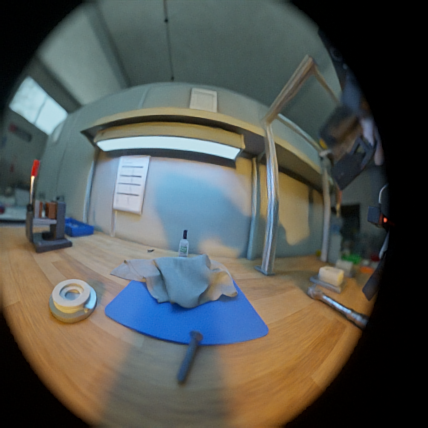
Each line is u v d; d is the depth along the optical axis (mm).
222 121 411
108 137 455
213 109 645
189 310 183
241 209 617
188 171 631
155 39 884
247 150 612
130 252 435
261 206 617
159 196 624
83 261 230
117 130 461
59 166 652
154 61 1355
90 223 618
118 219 618
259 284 285
